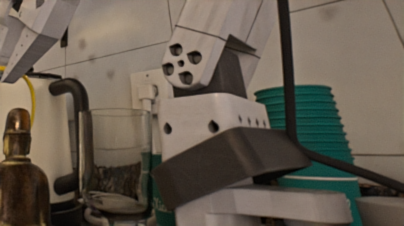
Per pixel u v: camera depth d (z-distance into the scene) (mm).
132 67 665
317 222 109
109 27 744
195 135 130
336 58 435
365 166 384
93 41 766
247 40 155
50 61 856
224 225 121
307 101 343
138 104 577
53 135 490
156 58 631
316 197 111
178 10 629
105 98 689
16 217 207
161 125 143
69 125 738
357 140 396
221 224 120
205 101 132
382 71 399
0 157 467
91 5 810
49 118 498
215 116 127
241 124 130
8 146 234
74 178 434
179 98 140
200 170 123
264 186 136
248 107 141
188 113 135
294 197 115
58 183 451
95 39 764
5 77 284
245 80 165
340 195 112
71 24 842
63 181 446
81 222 491
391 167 370
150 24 666
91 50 762
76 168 437
